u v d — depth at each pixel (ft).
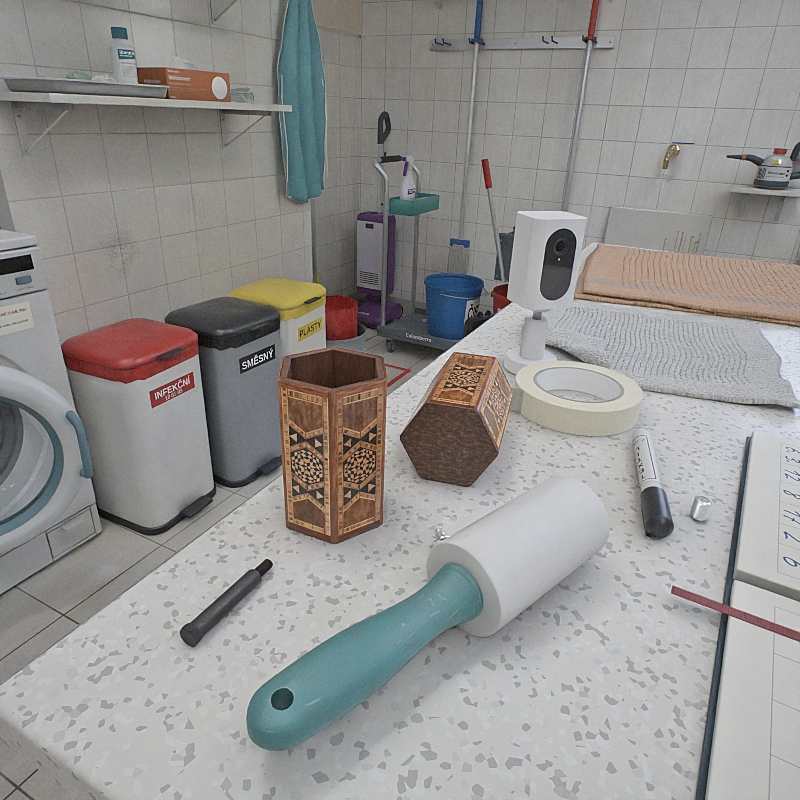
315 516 1.205
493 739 0.846
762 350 2.317
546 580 1.009
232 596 1.037
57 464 4.302
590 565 1.186
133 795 0.760
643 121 8.900
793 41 7.774
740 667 0.942
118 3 5.144
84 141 5.163
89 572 5.149
